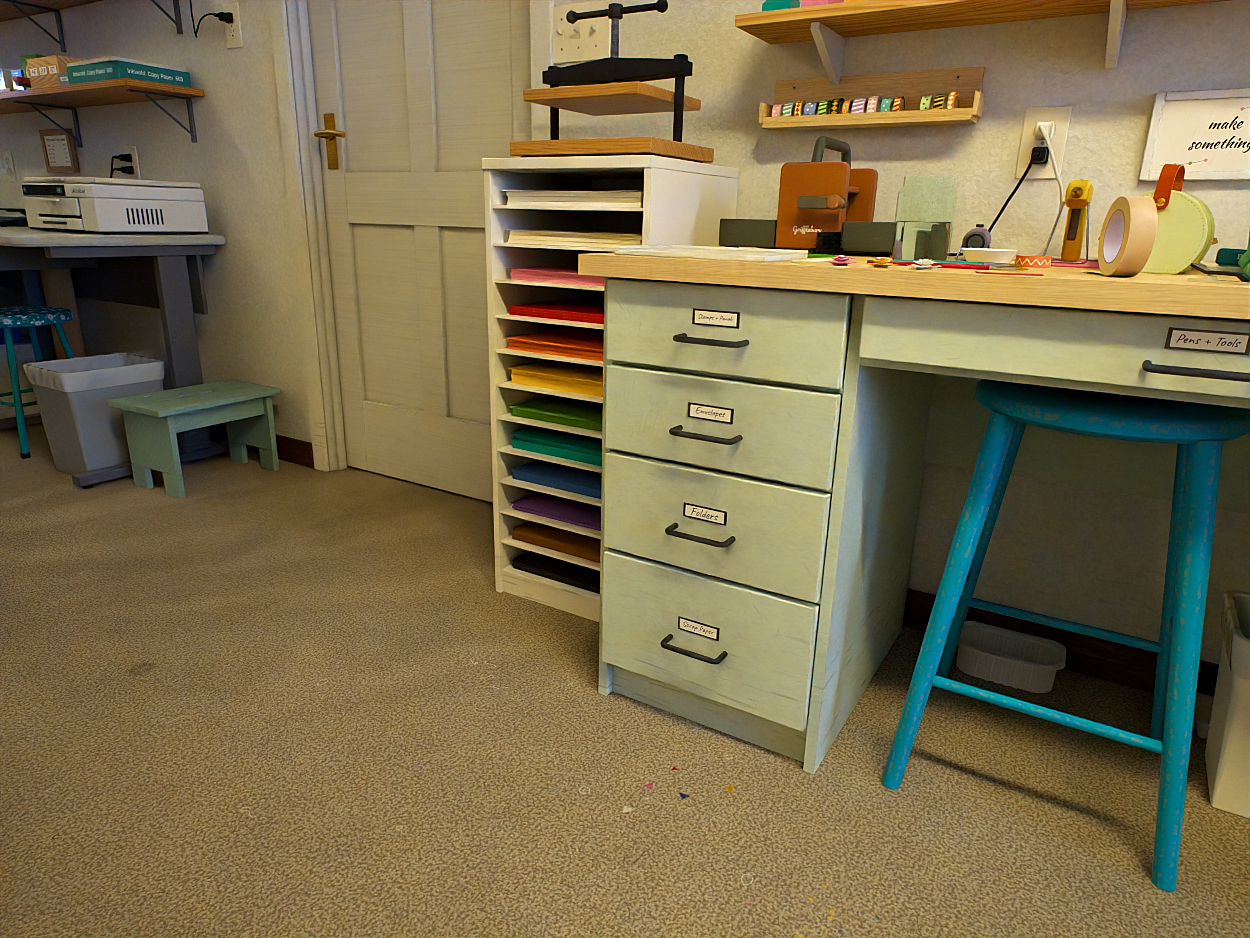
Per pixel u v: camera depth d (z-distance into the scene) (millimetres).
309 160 2354
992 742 1323
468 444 2340
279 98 2299
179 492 2333
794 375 1072
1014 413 1040
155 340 2979
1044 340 906
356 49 2215
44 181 2411
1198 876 1060
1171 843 1022
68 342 2784
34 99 2675
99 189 2279
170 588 1786
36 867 1027
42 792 1158
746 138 1632
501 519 1759
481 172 2076
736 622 1217
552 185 1705
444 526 2180
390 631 1625
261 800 1152
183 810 1129
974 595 1614
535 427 1751
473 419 2324
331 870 1033
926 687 1159
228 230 2592
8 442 2848
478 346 2245
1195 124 1244
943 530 1615
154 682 1432
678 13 1643
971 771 1251
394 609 1716
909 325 979
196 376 2625
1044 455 1429
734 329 1101
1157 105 1259
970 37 1385
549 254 1738
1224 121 1226
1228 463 1290
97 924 948
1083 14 1291
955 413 1491
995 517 1333
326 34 2241
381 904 984
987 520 1335
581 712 1375
